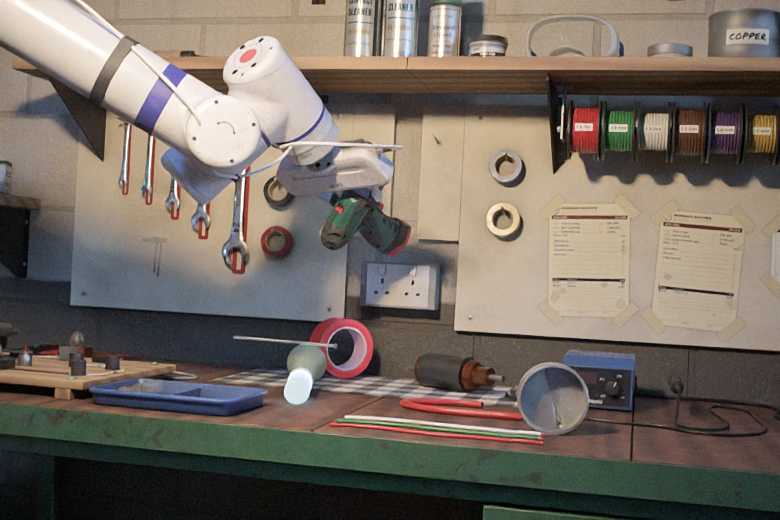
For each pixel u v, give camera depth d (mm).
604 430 1410
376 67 1710
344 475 1308
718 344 1805
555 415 1374
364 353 1901
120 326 2106
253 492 2031
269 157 2012
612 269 1850
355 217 1693
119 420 1349
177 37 2083
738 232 1799
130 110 1328
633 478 1190
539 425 1375
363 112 1967
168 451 1367
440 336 1945
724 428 1465
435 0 1795
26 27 1287
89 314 2123
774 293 1782
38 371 1516
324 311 1980
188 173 1466
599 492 1199
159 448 1334
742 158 1679
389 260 1970
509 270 1896
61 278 2139
